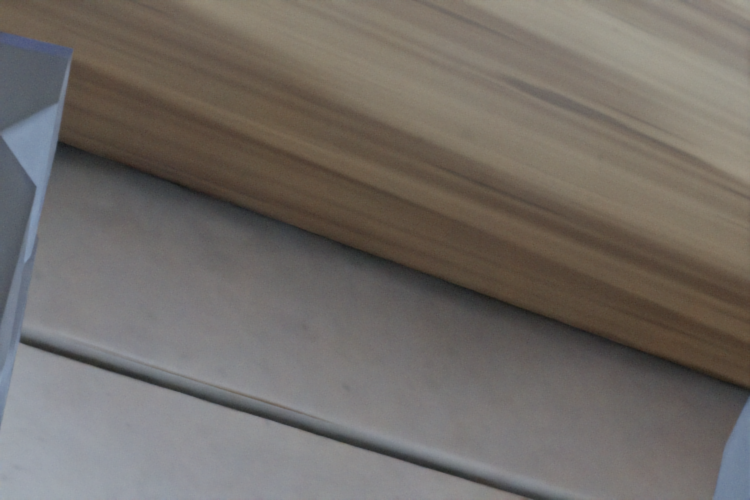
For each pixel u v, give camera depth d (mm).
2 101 60
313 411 304
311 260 338
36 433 264
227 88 312
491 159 331
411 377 327
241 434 289
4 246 55
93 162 323
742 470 76
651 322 364
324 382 312
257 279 324
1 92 60
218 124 316
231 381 298
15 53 62
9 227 55
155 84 309
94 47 302
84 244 304
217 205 334
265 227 337
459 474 318
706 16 319
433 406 324
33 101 60
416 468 307
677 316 364
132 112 312
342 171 327
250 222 336
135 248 311
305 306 326
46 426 266
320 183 328
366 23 308
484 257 346
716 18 319
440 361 336
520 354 353
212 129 317
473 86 320
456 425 324
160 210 323
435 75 317
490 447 324
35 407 268
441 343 341
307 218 333
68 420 269
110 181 321
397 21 309
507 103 324
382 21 308
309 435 298
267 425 294
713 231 352
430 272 346
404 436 313
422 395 325
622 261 352
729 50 324
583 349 367
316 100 316
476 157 330
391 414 315
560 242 347
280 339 314
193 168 321
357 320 331
